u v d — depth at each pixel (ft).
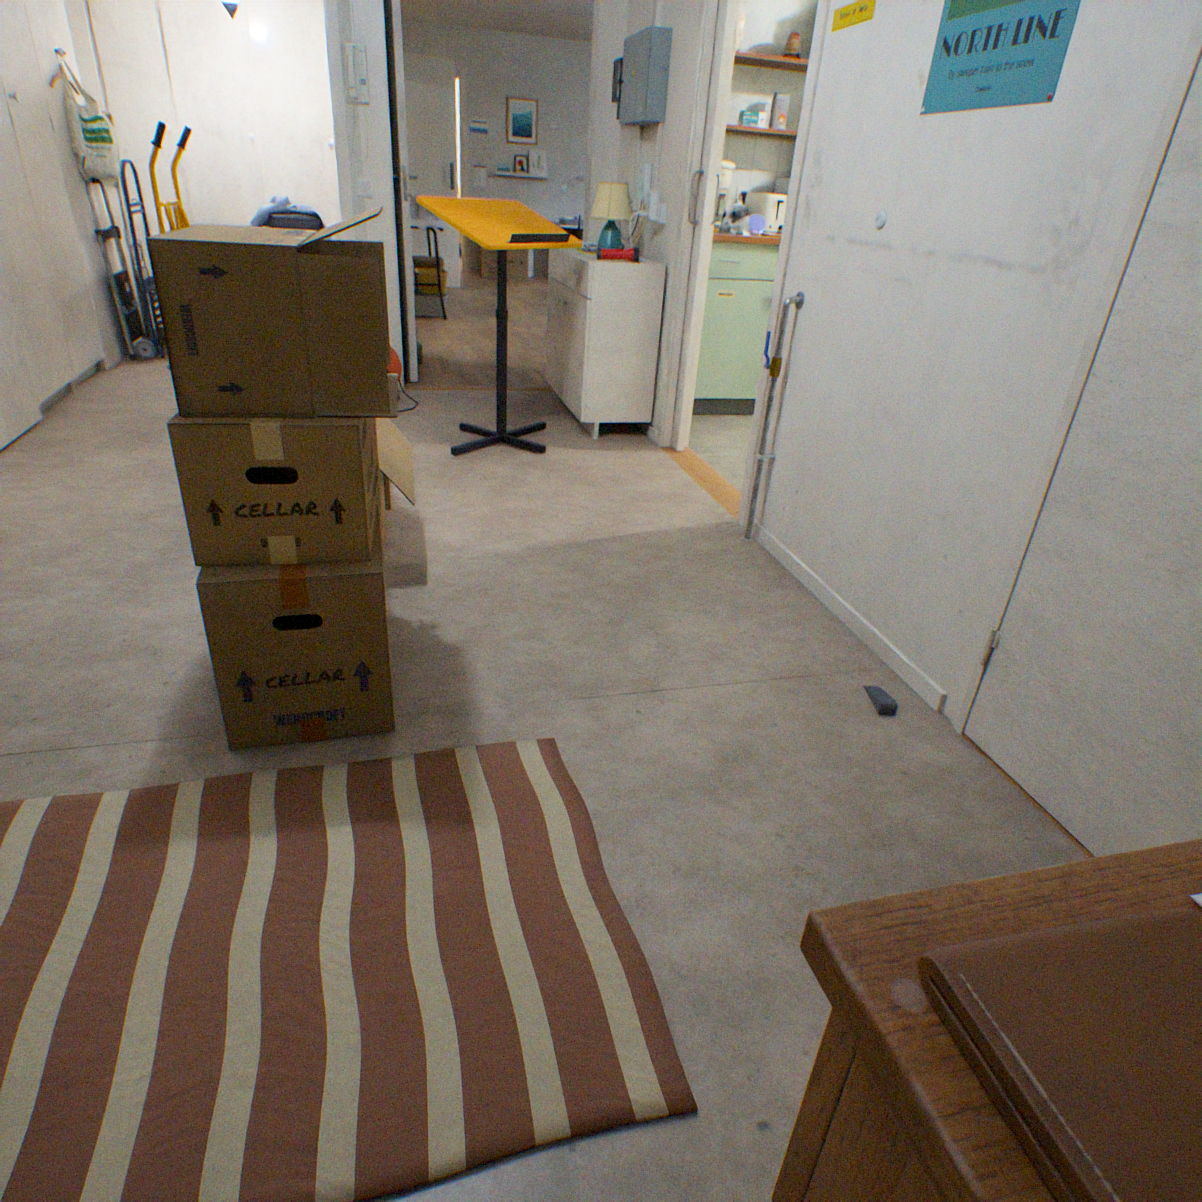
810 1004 3.894
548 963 3.965
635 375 11.986
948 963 0.826
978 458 5.669
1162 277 4.223
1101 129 4.551
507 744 5.473
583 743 5.592
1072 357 4.844
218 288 4.274
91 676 5.907
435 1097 3.351
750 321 13.311
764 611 7.560
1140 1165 0.660
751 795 5.224
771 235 12.793
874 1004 0.841
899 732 5.963
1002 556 5.508
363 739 5.468
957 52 5.601
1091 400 4.696
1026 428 5.227
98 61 16.898
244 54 17.417
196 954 3.890
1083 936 0.867
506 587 7.644
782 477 8.506
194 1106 3.261
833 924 0.931
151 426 11.375
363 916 4.153
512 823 4.809
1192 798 4.252
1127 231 4.394
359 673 5.259
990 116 5.351
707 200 10.329
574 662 6.529
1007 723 5.522
